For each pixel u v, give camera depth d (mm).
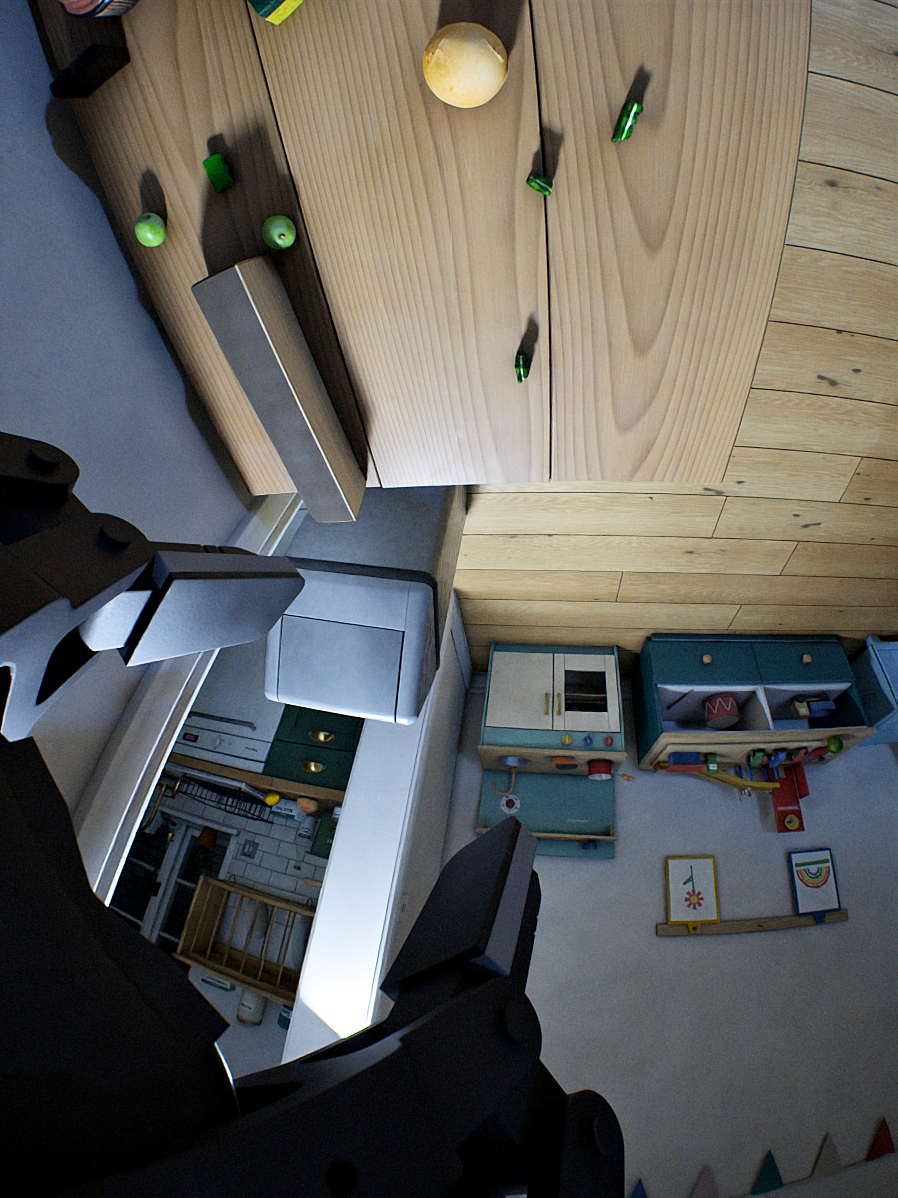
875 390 854
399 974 52
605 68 161
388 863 1108
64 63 137
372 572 832
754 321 268
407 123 203
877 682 1537
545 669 1930
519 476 428
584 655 1948
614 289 276
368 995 868
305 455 362
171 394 376
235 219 257
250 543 501
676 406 340
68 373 260
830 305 739
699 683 1669
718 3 111
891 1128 573
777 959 1195
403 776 1283
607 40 146
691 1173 724
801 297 750
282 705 1695
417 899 1335
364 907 1029
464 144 212
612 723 1707
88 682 299
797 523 1257
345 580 825
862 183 514
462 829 1809
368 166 227
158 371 354
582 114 186
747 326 272
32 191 180
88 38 127
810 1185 544
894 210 525
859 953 1099
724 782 1630
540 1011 1261
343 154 221
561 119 191
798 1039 962
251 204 249
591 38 147
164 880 1864
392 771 1298
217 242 271
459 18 147
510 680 1919
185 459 407
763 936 1271
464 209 247
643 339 301
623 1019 1188
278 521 566
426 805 1461
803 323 794
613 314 291
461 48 141
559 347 320
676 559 1488
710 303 267
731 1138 780
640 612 1753
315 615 825
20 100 135
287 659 833
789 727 1807
